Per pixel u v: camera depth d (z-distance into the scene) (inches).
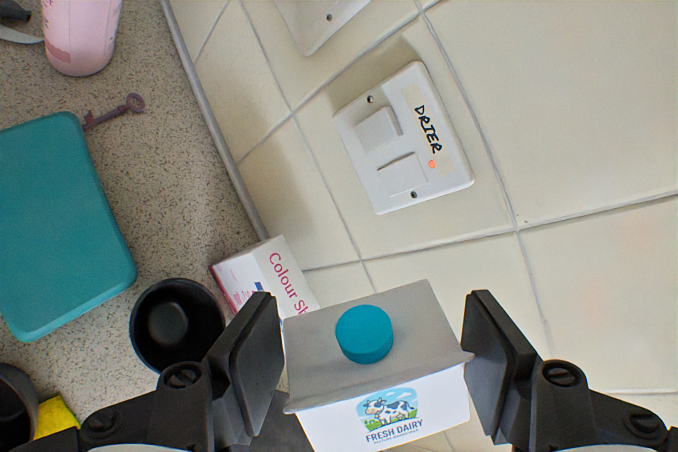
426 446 14.74
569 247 6.79
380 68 8.09
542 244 7.23
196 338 11.51
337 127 9.30
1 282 6.00
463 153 7.48
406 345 4.13
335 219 11.78
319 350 4.27
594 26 4.60
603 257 6.29
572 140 5.86
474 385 3.49
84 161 8.30
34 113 8.99
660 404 6.15
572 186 6.24
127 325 10.62
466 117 7.23
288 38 9.58
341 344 3.91
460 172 7.46
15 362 7.32
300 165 11.79
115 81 11.60
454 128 7.55
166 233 12.48
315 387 3.86
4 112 8.09
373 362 3.98
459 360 3.35
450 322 10.24
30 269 6.69
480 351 3.38
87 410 8.69
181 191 13.25
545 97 5.87
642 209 5.34
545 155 6.39
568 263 6.94
